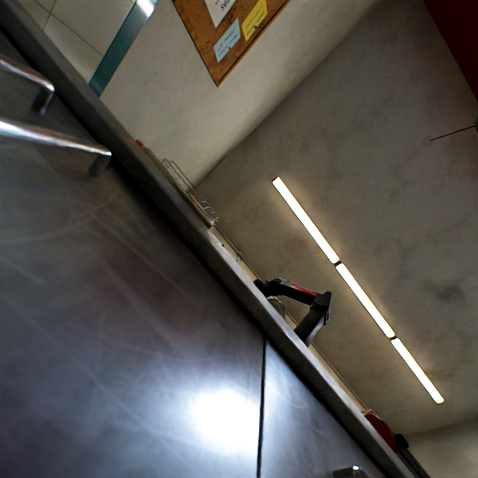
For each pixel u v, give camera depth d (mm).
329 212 2035
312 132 1844
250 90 1246
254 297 320
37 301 120
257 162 2013
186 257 282
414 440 2672
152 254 228
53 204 167
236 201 2177
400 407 2630
